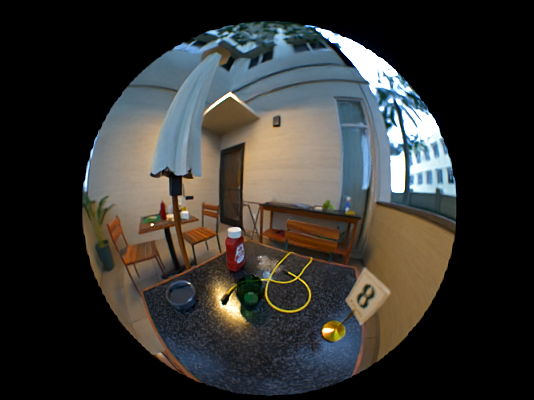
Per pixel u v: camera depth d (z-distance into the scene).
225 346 0.100
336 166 1.470
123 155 0.647
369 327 0.312
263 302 0.244
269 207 1.692
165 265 1.007
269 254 0.501
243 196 2.496
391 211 0.803
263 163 2.113
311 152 1.629
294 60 1.143
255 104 1.977
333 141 1.412
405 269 0.358
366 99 0.855
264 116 1.927
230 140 2.503
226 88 2.121
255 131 2.095
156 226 0.629
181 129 0.381
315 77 1.122
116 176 0.613
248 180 2.360
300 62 1.112
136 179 1.057
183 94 0.289
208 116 1.673
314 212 1.338
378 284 0.087
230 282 0.308
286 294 0.275
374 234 1.175
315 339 0.121
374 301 0.079
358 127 1.177
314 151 1.601
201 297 0.222
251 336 0.139
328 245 0.683
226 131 2.490
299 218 1.907
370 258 1.112
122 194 0.810
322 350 0.085
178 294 0.196
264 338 0.136
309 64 1.048
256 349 0.106
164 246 1.421
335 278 0.322
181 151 0.400
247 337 0.135
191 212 2.311
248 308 0.220
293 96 1.528
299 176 1.801
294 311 0.210
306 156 1.683
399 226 0.613
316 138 1.538
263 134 2.012
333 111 1.268
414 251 0.317
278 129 1.836
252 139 2.162
